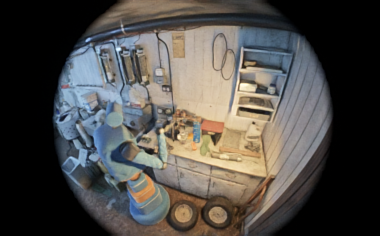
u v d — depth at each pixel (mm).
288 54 858
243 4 720
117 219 1485
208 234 1230
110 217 1493
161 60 1476
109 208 1603
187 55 1352
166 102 1798
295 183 284
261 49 960
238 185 1293
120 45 1420
